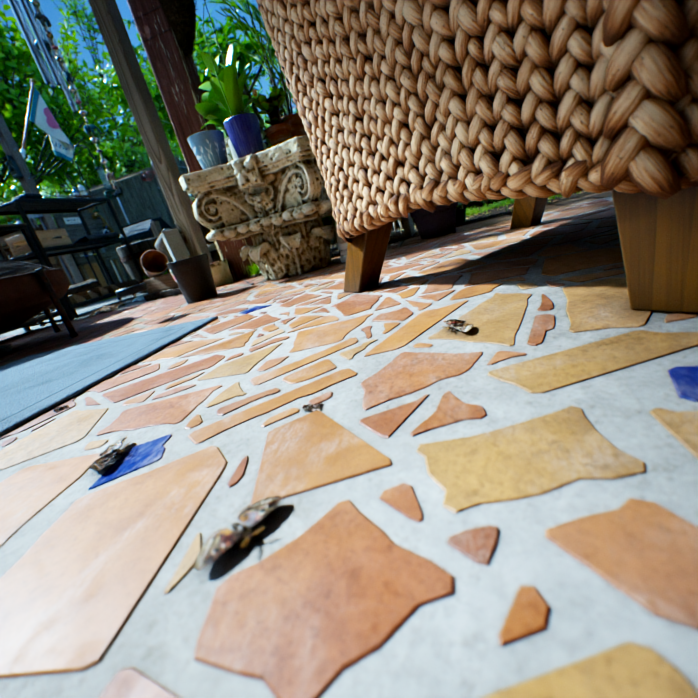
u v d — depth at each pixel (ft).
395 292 2.456
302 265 4.907
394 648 0.482
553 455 0.724
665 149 0.950
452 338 1.432
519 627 0.465
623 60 0.915
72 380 2.343
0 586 0.774
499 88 1.235
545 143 1.180
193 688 0.499
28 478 1.222
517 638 0.456
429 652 0.468
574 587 0.496
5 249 12.991
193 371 1.912
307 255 4.868
